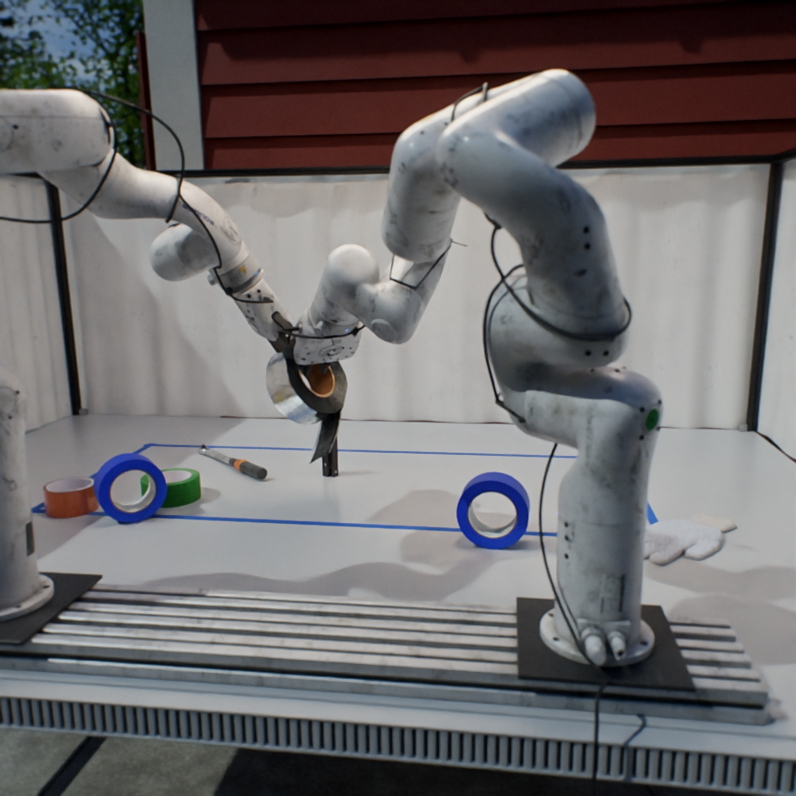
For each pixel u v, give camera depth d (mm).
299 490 1529
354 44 2223
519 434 1947
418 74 2205
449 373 2057
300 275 2067
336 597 983
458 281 1998
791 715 801
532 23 2146
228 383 2163
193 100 2308
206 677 866
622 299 735
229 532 1313
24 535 943
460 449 1814
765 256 1858
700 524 1297
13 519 926
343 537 1285
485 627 904
